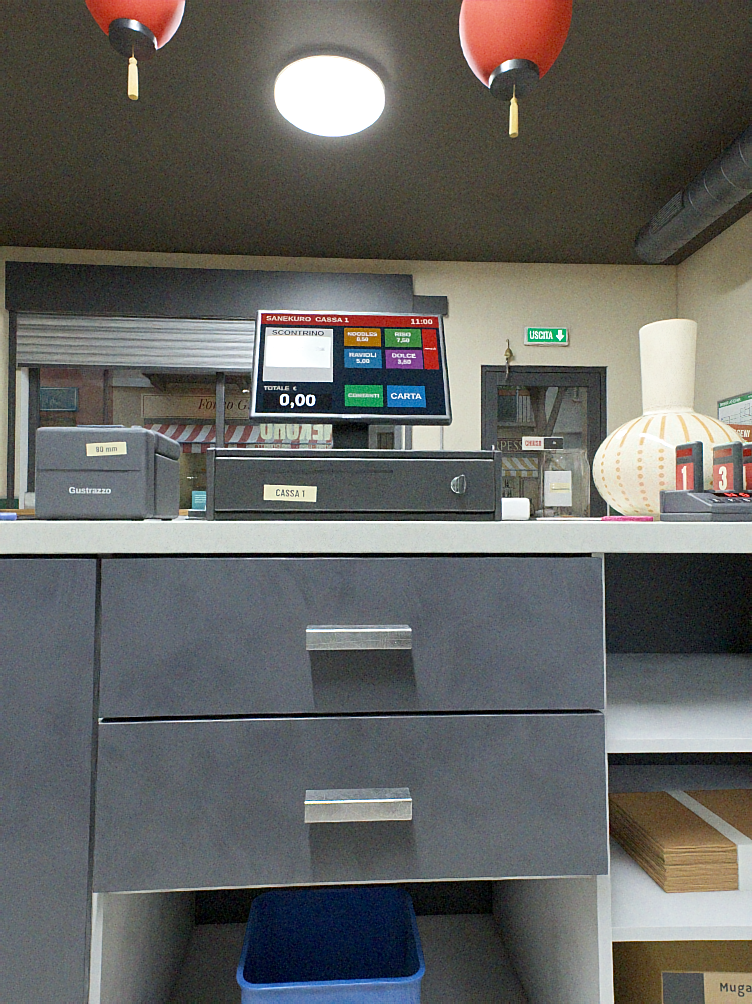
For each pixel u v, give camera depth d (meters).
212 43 2.740
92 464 0.851
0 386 4.727
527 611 0.828
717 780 1.341
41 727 0.787
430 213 4.198
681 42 2.746
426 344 1.203
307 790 0.803
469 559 0.825
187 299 4.723
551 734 0.825
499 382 4.996
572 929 0.932
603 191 3.935
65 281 4.673
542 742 0.824
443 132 3.337
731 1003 0.932
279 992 0.841
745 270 4.249
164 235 4.543
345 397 1.139
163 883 0.790
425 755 0.814
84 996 0.785
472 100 3.091
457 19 2.607
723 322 4.472
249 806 0.799
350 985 0.842
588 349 5.009
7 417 4.724
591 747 0.828
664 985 0.931
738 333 4.309
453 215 4.226
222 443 4.928
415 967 0.910
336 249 4.751
